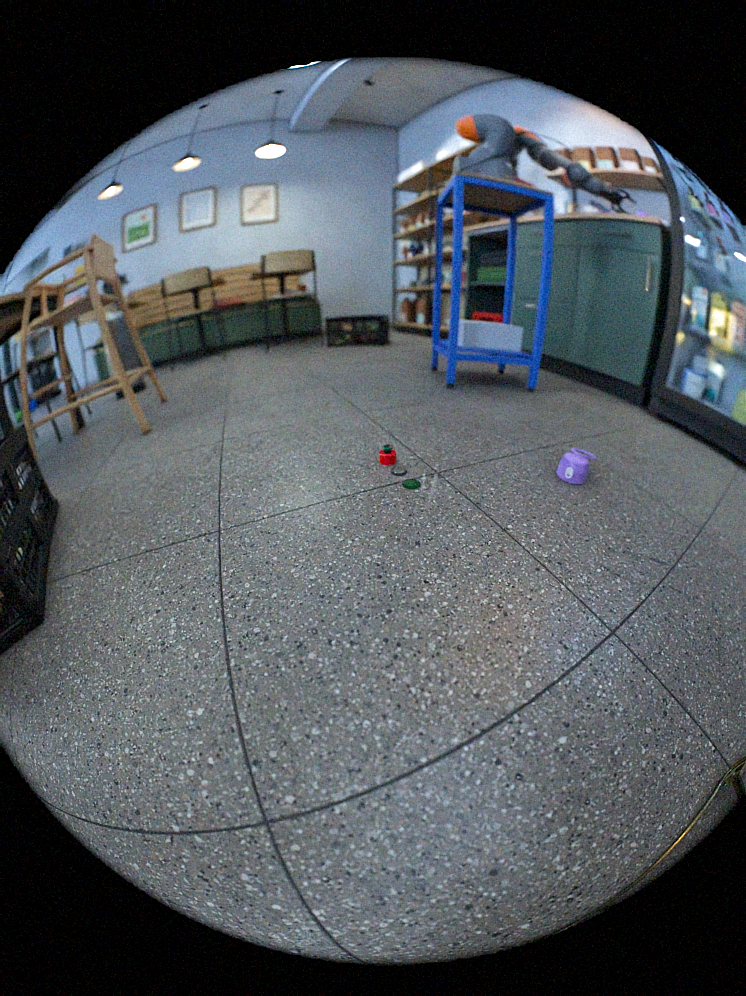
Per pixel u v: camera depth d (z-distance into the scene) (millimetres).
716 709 177
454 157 1498
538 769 190
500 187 645
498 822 157
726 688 191
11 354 1924
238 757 198
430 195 1933
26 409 535
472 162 656
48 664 214
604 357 1175
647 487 552
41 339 2624
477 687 260
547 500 508
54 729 151
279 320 2860
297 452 659
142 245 1904
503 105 900
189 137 1142
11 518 265
